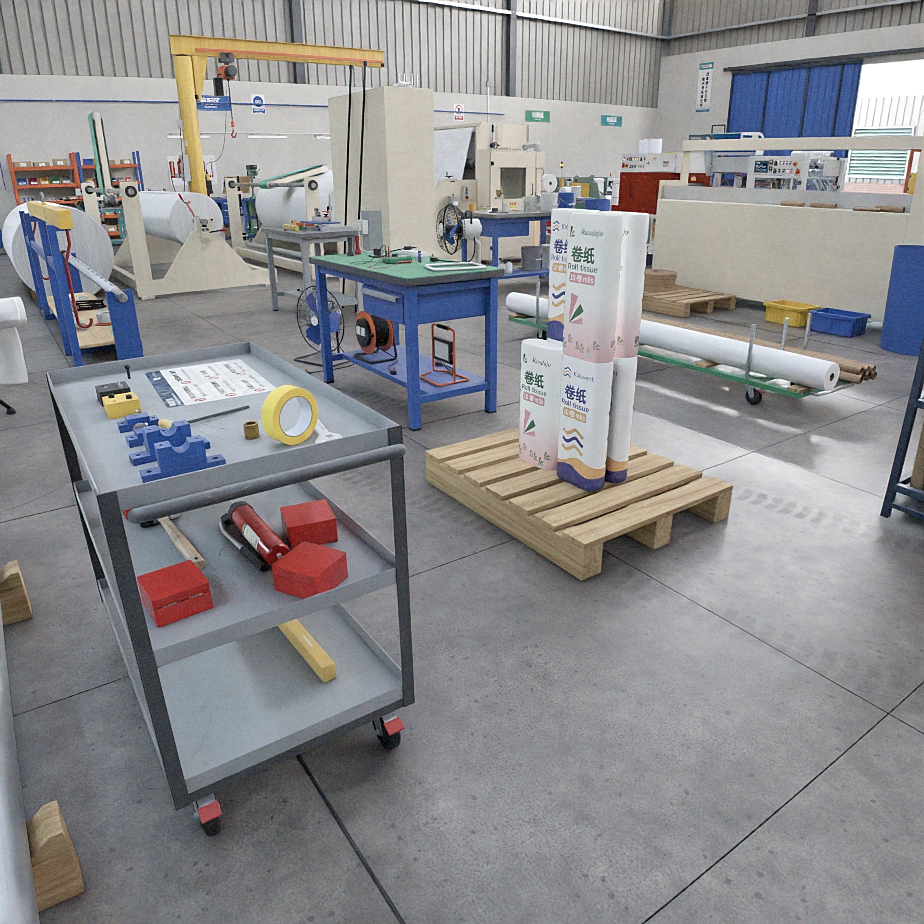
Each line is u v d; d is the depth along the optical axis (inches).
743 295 269.68
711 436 140.90
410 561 96.48
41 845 47.80
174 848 54.74
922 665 74.69
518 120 734.69
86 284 302.02
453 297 141.36
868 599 86.73
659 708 69.58
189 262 307.97
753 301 287.56
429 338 223.97
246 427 53.77
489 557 97.38
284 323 248.30
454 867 53.44
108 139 528.43
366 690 63.43
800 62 687.55
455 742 65.65
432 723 67.97
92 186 383.01
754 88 737.55
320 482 121.04
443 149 399.26
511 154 370.72
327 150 629.94
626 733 66.49
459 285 139.68
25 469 126.95
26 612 83.15
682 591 89.10
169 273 304.61
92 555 77.00
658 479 107.76
